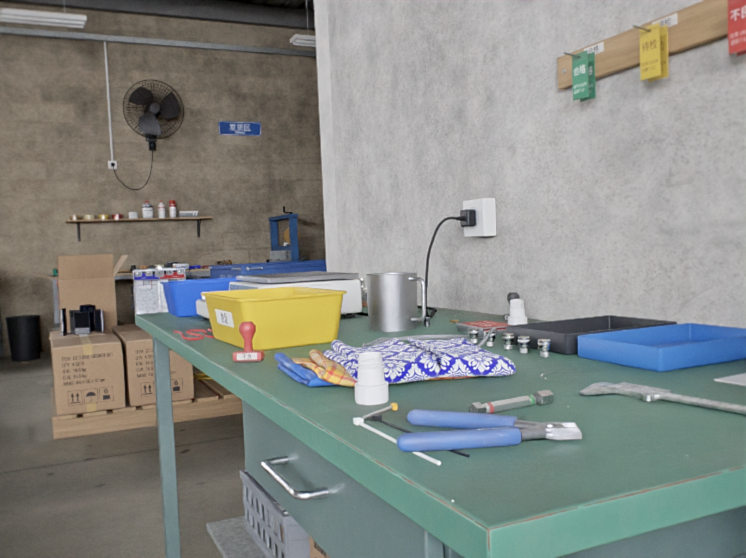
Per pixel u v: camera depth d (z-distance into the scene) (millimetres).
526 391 788
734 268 1056
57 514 2703
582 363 946
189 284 1867
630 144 1226
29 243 7376
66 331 4412
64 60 7467
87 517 2658
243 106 8274
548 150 1424
